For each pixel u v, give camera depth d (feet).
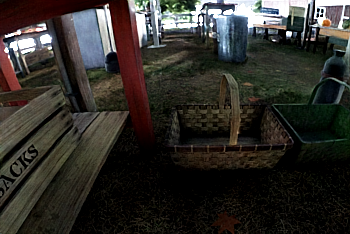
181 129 2.659
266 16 23.599
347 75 2.241
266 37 16.228
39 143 1.090
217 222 1.438
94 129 1.825
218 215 1.495
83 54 7.066
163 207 1.608
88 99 2.644
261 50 9.616
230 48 6.363
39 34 9.536
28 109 0.996
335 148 1.673
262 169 1.960
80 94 2.458
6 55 1.761
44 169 1.112
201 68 5.880
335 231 1.125
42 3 1.338
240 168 1.961
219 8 10.664
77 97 2.490
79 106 2.583
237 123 1.550
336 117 2.339
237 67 5.957
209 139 2.557
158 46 12.524
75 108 2.498
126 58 1.633
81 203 1.050
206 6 8.605
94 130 1.808
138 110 1.968
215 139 2.548
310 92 3.927
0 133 0.770
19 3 1.313
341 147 1.671
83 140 1.652
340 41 8.416
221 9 11.431
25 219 0.849
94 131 1.790
